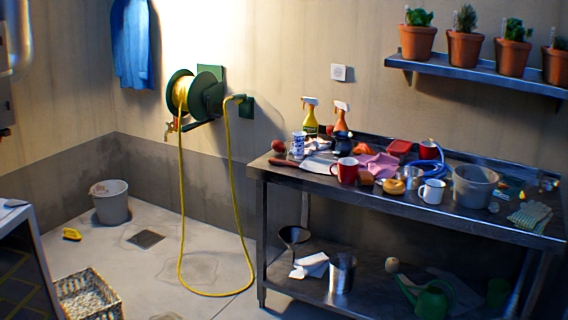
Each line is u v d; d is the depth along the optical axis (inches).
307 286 86.86
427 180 66.88
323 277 89.67
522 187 71.06
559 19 64.30
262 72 99.25
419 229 91.85
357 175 73.74
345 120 92.83
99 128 126.89
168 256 108.65
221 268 104.85
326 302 82.20
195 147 117.14
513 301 79.26
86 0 111.52
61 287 88.67
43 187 112.08
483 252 85.67
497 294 75.93
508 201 66.15
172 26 108.07
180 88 99.13
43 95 106.68
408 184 69.97
